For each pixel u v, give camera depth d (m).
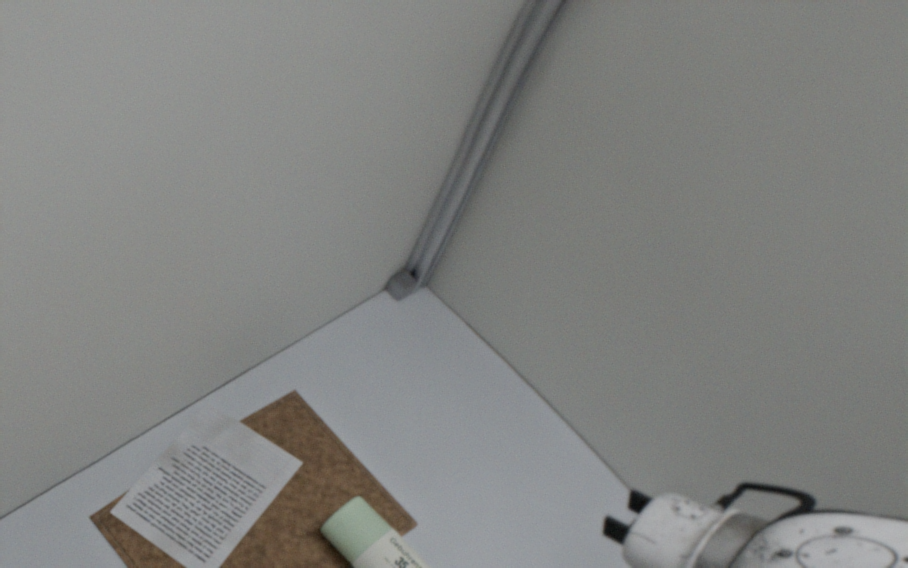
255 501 0.977
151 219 0.686
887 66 0.637
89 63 0.513
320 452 1.006
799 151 0.671
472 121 0.869
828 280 0.695
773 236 0.702
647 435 0.918
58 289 0.687
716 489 0.865
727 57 0.676
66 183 0.592
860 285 0.686
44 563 0.949
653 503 0.553
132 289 0.753
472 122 0.870
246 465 0.999
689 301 0.782
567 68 0.764
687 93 0.700
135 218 0.672
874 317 0.691
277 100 0.654
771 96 0.669
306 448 1.009
